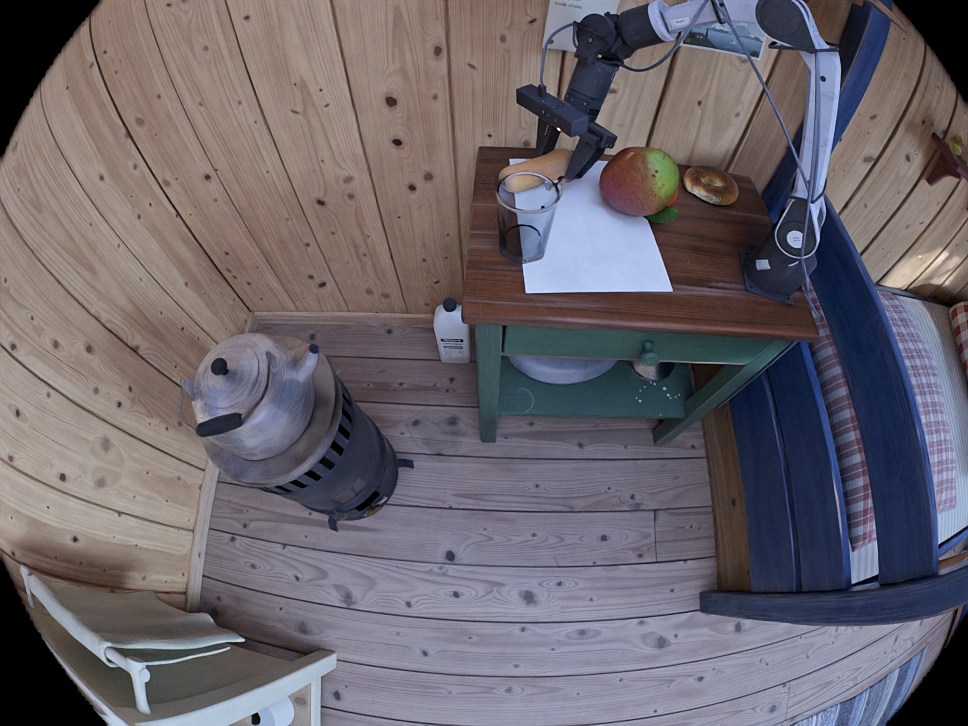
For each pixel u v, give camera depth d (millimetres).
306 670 656
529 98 522
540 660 844
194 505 917
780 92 535
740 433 862
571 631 878
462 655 847
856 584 600
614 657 843
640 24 398
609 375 960
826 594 477
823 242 584
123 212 633
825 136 345
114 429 649
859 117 521
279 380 512
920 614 259
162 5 363
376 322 1247
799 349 665
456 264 1030
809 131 356
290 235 923
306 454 557
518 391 938
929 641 666
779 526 671
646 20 389
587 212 621
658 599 909
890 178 617
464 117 660
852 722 605
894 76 401
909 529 352
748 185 687
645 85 580
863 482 557
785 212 439
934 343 811
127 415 694
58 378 493
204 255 957
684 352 626
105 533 577
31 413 413
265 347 527
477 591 924
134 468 703
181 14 398
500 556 966
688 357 640
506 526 1001
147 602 530
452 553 967
